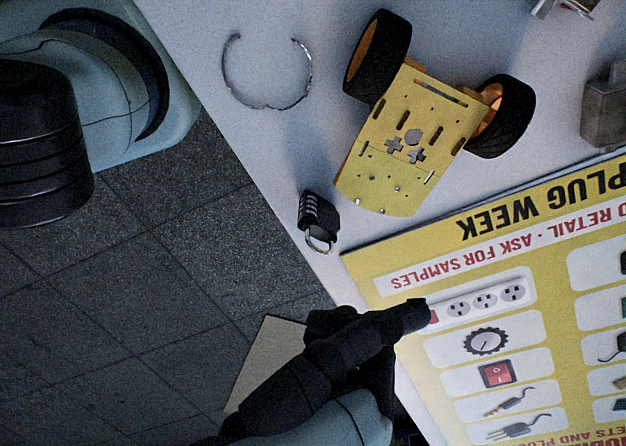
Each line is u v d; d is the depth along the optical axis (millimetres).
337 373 180
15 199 340
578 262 458
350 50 340
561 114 367
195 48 342
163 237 1658
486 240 443
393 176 355
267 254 1697
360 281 482
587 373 574
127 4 468
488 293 489
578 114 367
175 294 1846
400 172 353
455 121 325
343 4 321
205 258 1718
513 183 409
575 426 653
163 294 1848
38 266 1767
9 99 302
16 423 2522
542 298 492
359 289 490
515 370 574
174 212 1586
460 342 542
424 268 469
